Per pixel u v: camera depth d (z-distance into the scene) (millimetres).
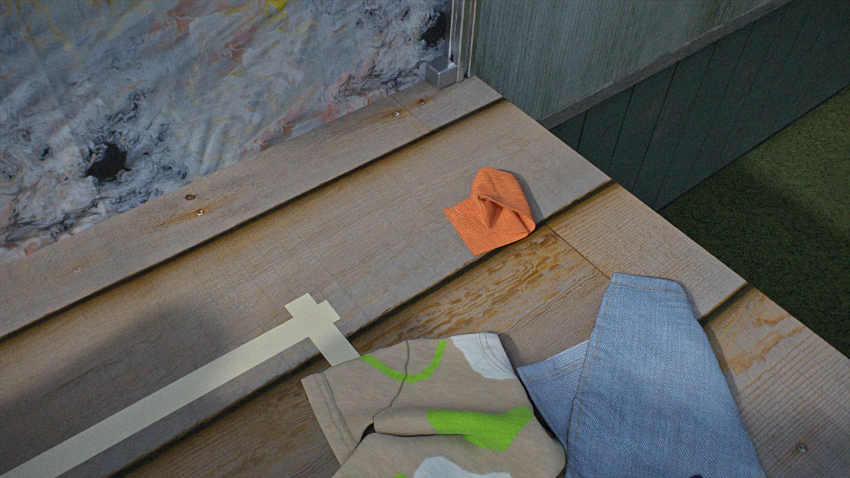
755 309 690
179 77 690
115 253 712
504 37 1090
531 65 1181
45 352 635
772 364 649
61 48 602
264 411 603
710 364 625
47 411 597
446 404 602
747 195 2101
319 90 814
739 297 699
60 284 685
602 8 1208
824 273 1912
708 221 2026
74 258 706
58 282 686
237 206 760
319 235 736
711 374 619
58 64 609
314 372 630
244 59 724
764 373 642
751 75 1840
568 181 800
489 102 890
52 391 610
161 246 720
